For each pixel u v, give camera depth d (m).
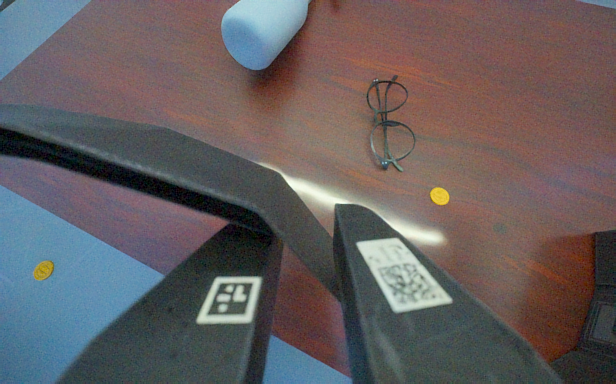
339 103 0.313
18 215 0.272
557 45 0.336
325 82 0.326
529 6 0.367
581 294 0.223
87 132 0.062
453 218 0.253
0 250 0.258
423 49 0.342
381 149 0.286
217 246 0.073
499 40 0.343
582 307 0.219
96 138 0.061
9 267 0.251
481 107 0.302
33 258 0.254
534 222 0.248
